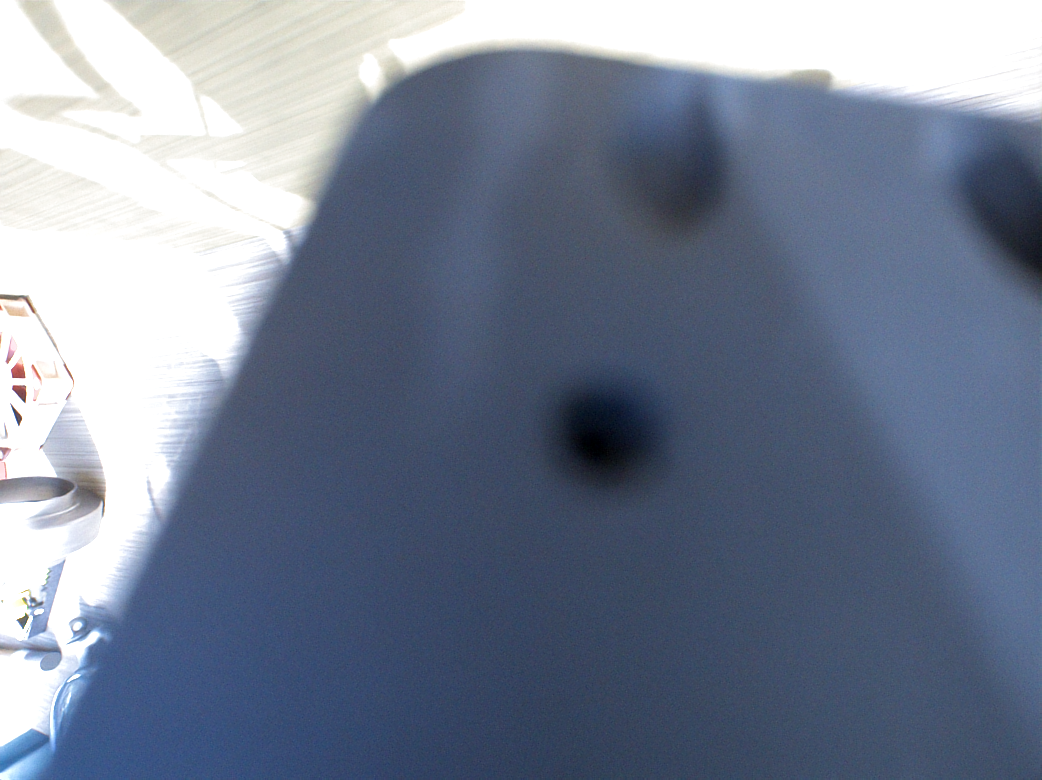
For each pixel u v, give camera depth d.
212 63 0.150
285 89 0.166
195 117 0.179
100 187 0.232
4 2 0.123
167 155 0.205
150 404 0.384
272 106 0.175
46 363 0.424
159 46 0.141
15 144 0.189
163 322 0.370
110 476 0.414
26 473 0.472
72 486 0.402
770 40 0.157
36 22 0.130
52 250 0.321
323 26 0.138
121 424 0.402
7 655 0.490
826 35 0.156
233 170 0.223
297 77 0.160
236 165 0.218
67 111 0.170
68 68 0.148
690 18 0.144
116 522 0.415
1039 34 0.163
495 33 0.145
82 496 0.413
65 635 0.463
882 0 0.142
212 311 0.346
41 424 0.435
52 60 0.144
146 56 0.145
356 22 0.137
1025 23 0.157
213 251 0.342
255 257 0.325
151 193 0.242
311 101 0.173
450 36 0.145
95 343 0.409
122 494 0.408
